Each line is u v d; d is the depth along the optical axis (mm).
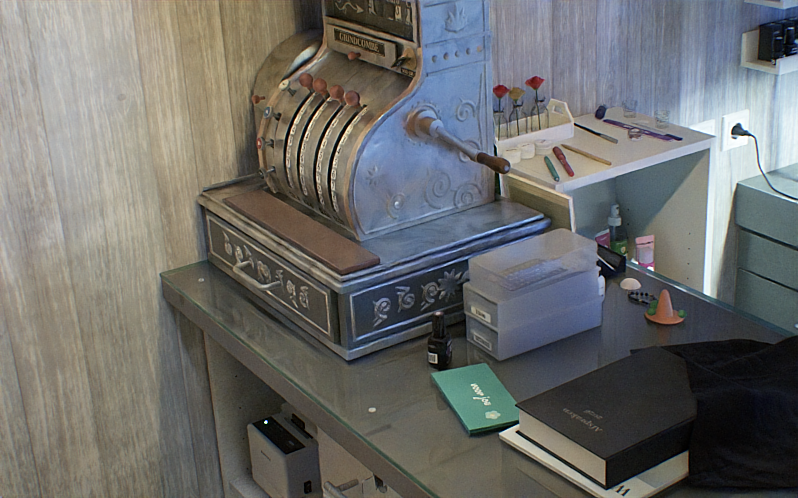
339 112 1830
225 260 2012
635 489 1394
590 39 2442
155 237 2041
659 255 2516
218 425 2190
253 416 2222
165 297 2070
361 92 1840
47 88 1864
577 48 2430
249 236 1909
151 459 2168
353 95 1781
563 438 1443
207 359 2149
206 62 1997
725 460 1442
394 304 1750
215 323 1897
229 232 1966
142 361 2098
